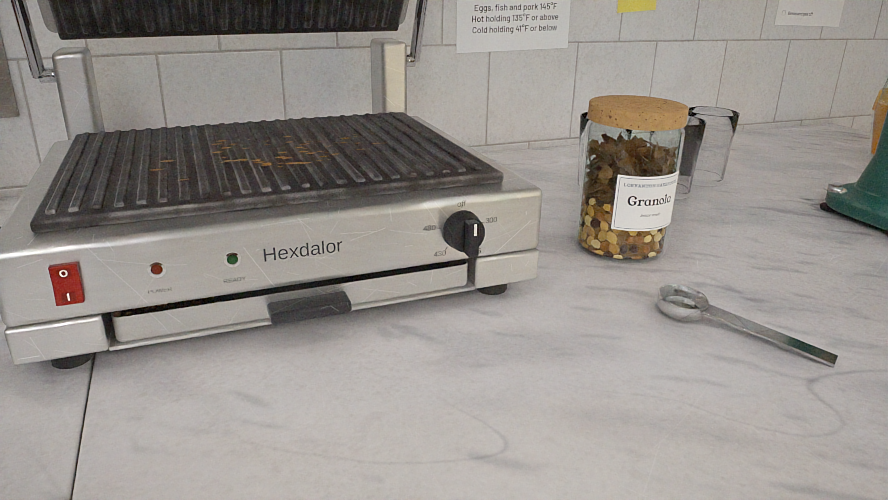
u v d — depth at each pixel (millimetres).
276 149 595
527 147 1057
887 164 767
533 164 966
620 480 365
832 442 397
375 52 767
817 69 1235
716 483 364
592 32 1022
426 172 526
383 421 410
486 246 530
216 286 457
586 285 595
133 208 444
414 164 550
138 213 442
